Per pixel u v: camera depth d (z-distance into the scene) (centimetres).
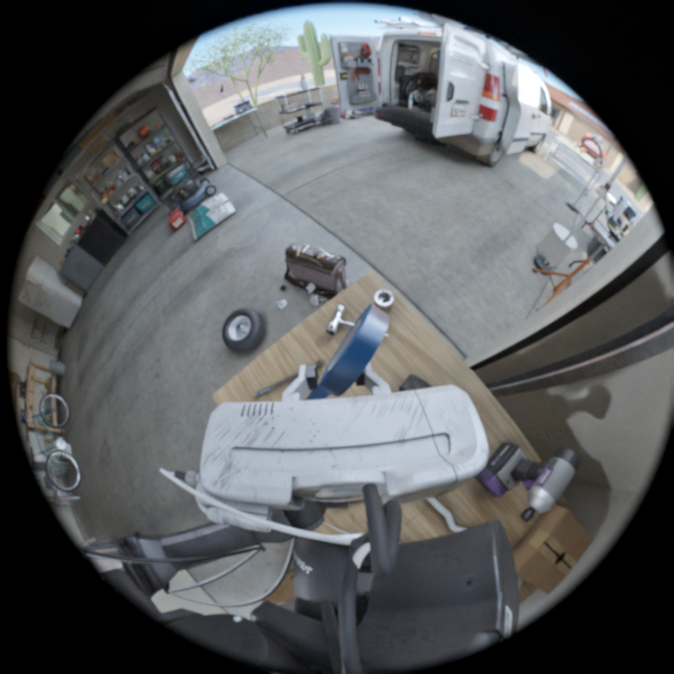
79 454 117.3
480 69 57.7
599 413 30.2
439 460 10.4
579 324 30.0
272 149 259.1
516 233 151.9
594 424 32.7
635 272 11.7
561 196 177.3
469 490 36.0
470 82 73.7
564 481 16.7
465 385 44.2
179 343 147.4
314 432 12.7
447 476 8.9
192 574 77.8
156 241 212.2
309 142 251.1
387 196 177.5
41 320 145.4
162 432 123.5
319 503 29.0
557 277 132.6
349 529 36.1
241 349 127.8
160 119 140.8
